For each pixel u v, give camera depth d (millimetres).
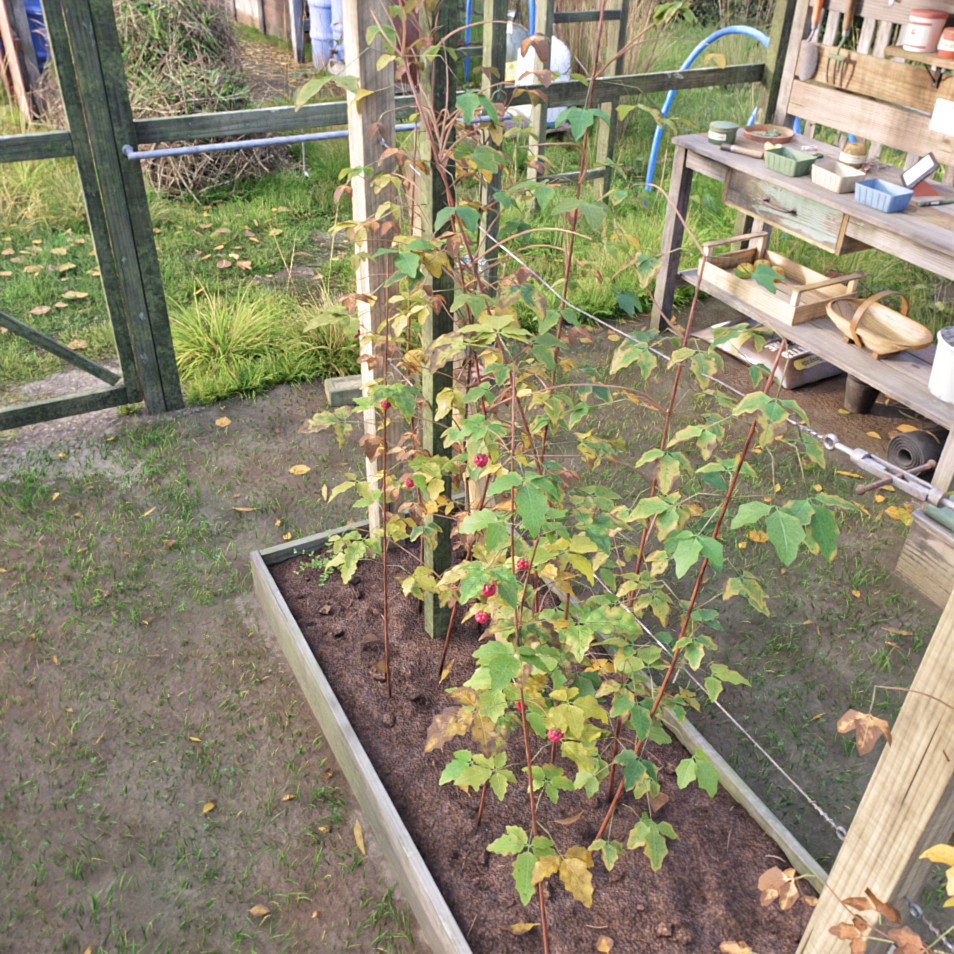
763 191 3230
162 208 4866
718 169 3397
